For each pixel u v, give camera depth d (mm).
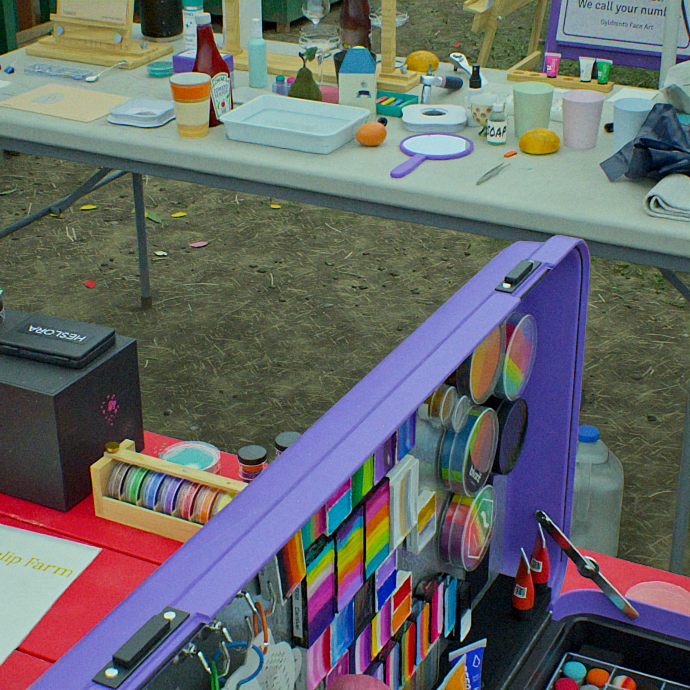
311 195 2584
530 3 6856
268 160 2582
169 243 4181
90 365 1542
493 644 1163
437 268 4003
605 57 5119
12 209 4438
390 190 2476
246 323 3691
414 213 2499
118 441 1608
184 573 718
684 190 2359
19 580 1437
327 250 4125
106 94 2949
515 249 1094
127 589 1423
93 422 1556
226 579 699
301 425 3214
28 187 4614
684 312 3733
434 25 6484
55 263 4053
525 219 2377
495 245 4150
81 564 1461
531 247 1095
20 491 1565
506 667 1154
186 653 742
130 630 677
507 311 974
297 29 6436
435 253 4100
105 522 1531
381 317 3718
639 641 1228
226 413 3265
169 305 3794
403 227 4281
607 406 3283
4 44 4725
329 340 3599
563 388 1178
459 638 1137
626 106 2599
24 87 3010
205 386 3383
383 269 3998
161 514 1497
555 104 2870
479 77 2712
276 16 6337
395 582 996
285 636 875
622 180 2474
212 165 2632
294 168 2554
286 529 738
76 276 3970
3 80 3058
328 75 3022
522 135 2676
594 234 2330
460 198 2420
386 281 3925
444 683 1030
